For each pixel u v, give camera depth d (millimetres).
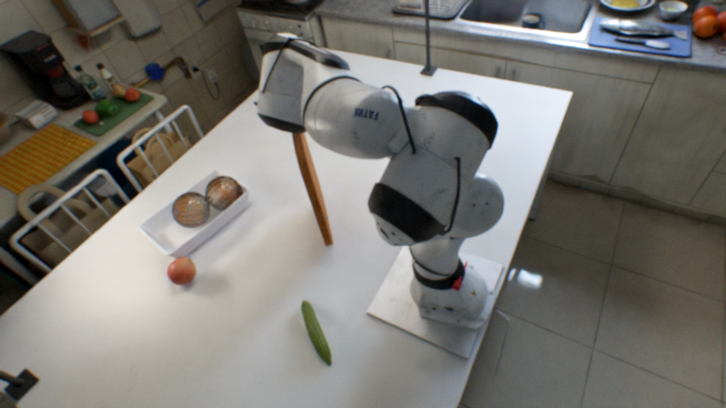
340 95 553
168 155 1788
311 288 1181
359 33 2247
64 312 1223
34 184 1703
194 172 1580
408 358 1017
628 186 2083
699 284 1869
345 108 534
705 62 1536
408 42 2131
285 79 770
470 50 1989
